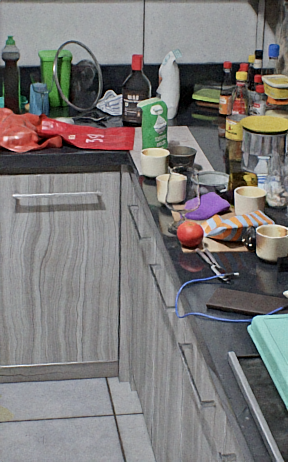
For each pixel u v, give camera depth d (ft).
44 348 11.543
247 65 11.724
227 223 8.555
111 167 10.963
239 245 8.628
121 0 12.307
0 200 10.855
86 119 11.799
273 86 11.060
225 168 10.387
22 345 11.492
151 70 12.587
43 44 12.362
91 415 11.211
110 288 11.396
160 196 9.344
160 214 9.243
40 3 12.186
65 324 11.475
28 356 11.551
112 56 12.532
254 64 11.856
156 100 10.525
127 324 11.585
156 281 8.946
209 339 7.179
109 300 11.446
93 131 11.356
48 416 11.177
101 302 11.441
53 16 12.261
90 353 11.647
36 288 11.271
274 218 9.212
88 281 11.328
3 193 10.832
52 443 10.721
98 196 10.993
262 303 7.611
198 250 8.464
